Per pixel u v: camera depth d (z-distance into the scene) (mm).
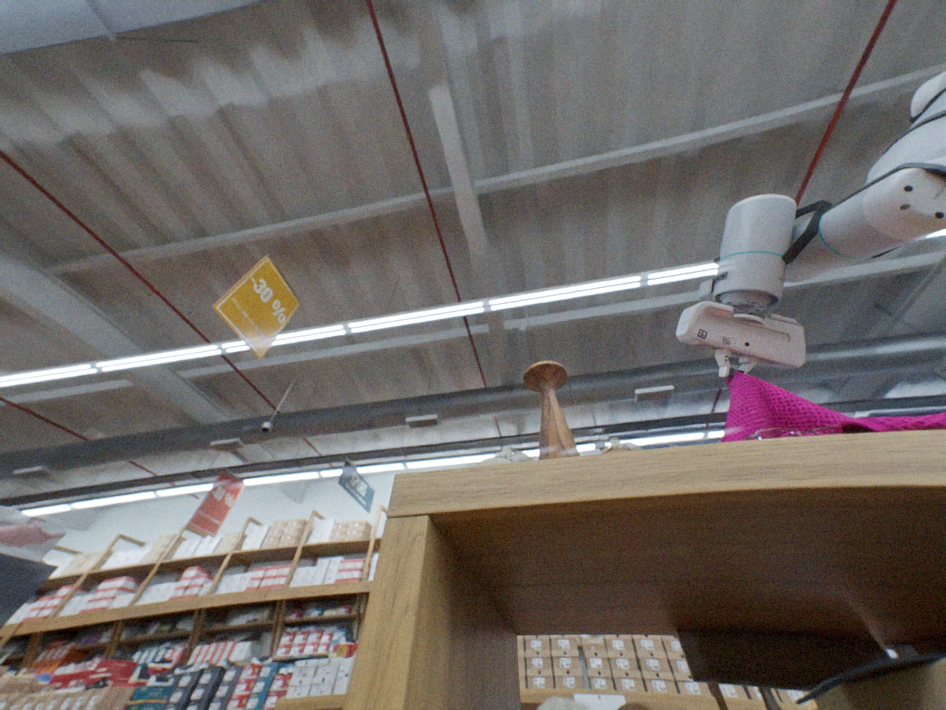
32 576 1275
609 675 2261
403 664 315
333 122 3276
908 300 4293
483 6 2746
